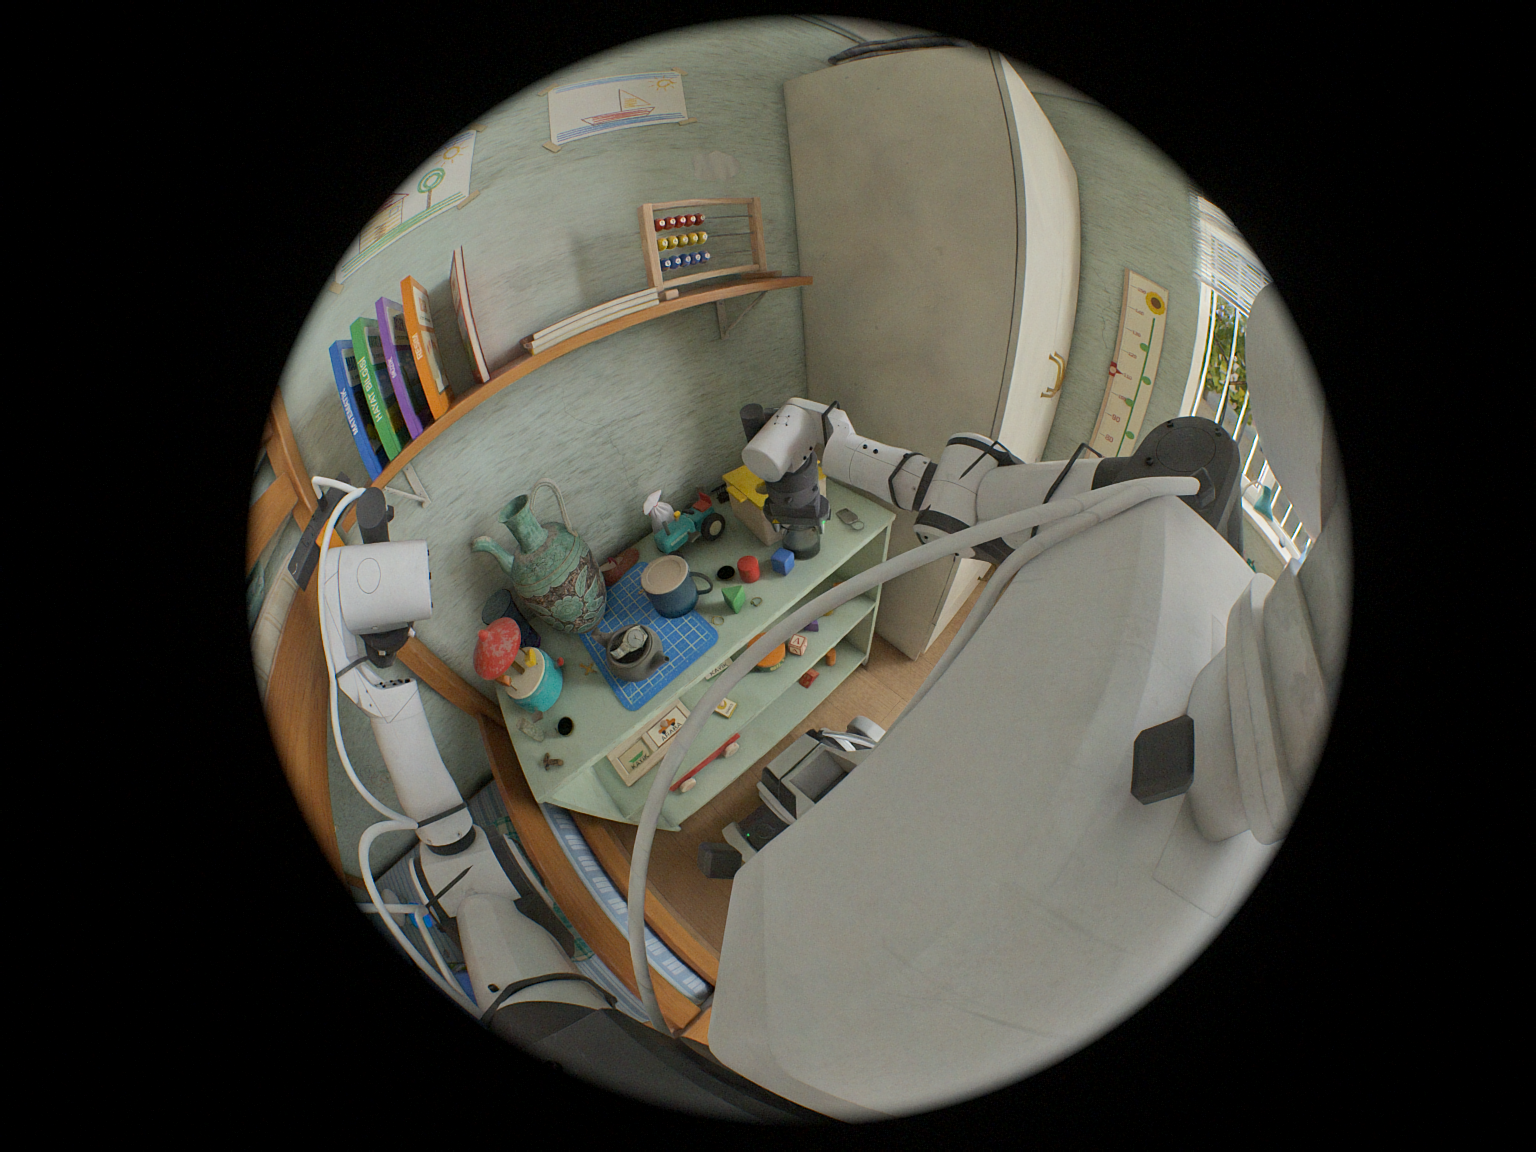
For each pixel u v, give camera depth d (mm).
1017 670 80
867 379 810
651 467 772
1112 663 58
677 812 970
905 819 60
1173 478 83
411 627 204
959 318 546
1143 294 528
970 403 654
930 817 57
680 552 756
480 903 82
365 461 177
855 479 450
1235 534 94
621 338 551
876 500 1050
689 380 717
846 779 82
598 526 745
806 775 557
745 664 136
